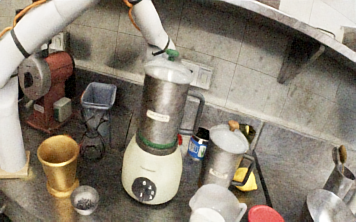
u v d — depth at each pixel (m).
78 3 0.376
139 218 0.496
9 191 0.405
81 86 0.980
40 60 0.580
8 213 0.469
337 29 0.720
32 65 0.560
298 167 0.910
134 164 0.513
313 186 0.784
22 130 0.637
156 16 0.554
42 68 0.578
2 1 0.888
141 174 0.504
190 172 0.718
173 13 0.828
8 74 0.354
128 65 0.937
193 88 0.933
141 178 0.498
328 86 0.821
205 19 0.818
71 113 0.804
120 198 0.537
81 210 0.424
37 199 0.431
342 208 0.514
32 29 0.344
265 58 0.835
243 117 0.914
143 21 0.540
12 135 0.424
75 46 0.939
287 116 0.909
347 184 0.569
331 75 0.801
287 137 0.916
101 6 0.853
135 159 0.514
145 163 0.503
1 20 0.937
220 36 0.834
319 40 0.515
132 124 0.909
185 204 0.579
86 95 0.744
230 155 0.547
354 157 0.891
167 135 0.499
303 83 0.841
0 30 0.963
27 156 0.525
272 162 0.902
